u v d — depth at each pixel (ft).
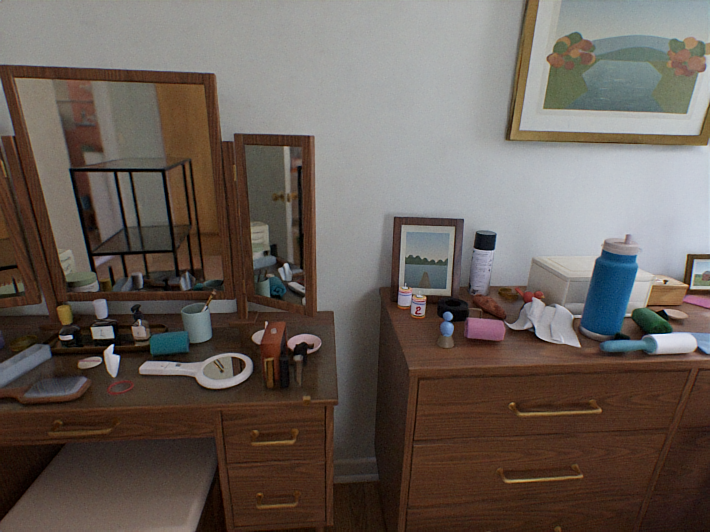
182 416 2.792
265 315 4.022
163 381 2.917
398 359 3.184
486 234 3.736
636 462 3.248
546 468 3.179
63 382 2.760
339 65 3.391
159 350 3.130
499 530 3.381
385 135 3.622
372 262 4.035
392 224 3.917
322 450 2.960
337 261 3.997
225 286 3.686
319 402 2.754
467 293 4.012
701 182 4.059
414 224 3.633
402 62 3.427
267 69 3.352
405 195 3.829
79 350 3.204
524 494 3.259
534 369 2.783
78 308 3.922
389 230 3.935
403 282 3.734
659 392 3.012
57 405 2.634
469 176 3.822
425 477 3.095
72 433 2.624
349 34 3.318
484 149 3.746
